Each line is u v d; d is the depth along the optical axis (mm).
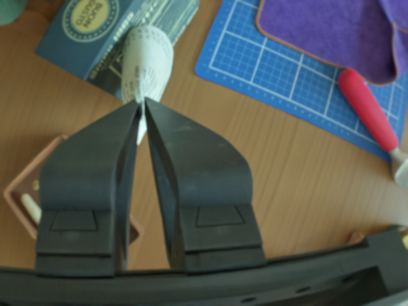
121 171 86
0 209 304
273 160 343
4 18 215
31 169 302
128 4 134
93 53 135
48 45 132
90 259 63
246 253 70
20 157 308
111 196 71
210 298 62
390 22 344
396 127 364
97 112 319
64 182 68
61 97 314
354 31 354
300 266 69
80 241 65
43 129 311
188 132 96
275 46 342
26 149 309
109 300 58
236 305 69
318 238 350
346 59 351
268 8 339
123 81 143
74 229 67
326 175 352
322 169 351
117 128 97
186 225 72
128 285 61
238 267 68
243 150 339
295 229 347
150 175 326
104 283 60
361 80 330
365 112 333
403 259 72
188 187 74
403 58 355
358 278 76
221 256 68
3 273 59
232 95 337
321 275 68
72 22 132
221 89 336
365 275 75
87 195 69
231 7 336
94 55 135
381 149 360
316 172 350
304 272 68
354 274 71
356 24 355
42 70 311
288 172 345
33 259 309
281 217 344
